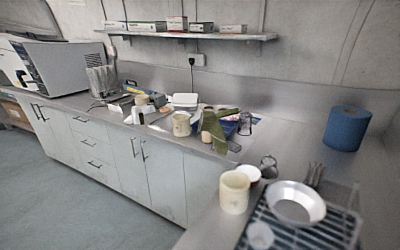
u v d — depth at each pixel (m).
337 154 1.110
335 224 0.707
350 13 1.134
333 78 1.268
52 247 1.670
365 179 0.945
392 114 1.198
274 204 0.771
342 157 1.086
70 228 1.781
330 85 1.289
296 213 0.737
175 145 1.237
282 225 0.726
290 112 1.461
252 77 1.508
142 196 1.778
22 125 3.124
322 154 1.110
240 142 1.221
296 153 1.119
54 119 2.063
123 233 1.712
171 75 1.885
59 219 1.866
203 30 1.378
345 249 0.648
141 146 1.426
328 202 0.823
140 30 1.616
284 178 0.944
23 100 2.196
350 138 1.091
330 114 1.136
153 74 1.994
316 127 1.386
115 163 1.802
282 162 1.049
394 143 1.080
